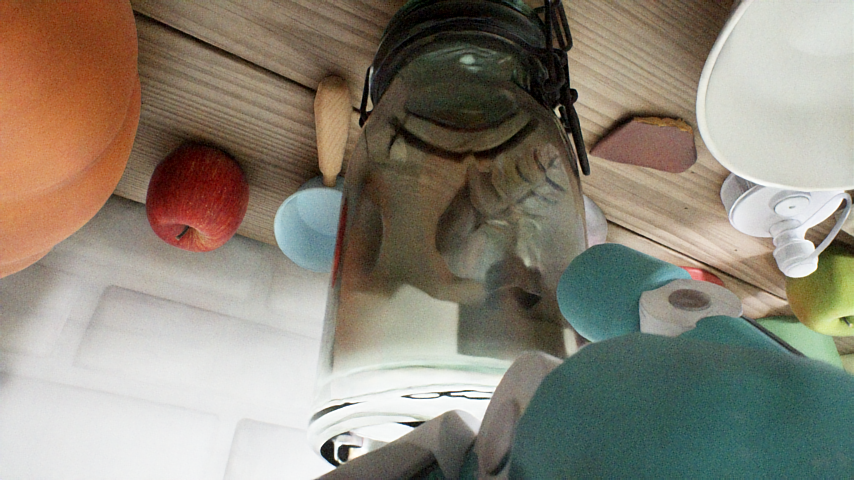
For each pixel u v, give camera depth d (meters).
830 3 0.267
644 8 0.283
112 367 0.378
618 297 0.102
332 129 0.331
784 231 0.371
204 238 0.368
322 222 0.418
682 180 0.388
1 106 0.190
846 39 0.283
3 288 0.368
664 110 0.337
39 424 0.344
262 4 0.290
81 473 0.343
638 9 0.283
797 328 0.533
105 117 0.229
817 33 0.281
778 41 0.283
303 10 0.292
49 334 0.369
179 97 0.344
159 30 0.305
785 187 0.299
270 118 0.356
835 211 0.409
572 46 0.289
